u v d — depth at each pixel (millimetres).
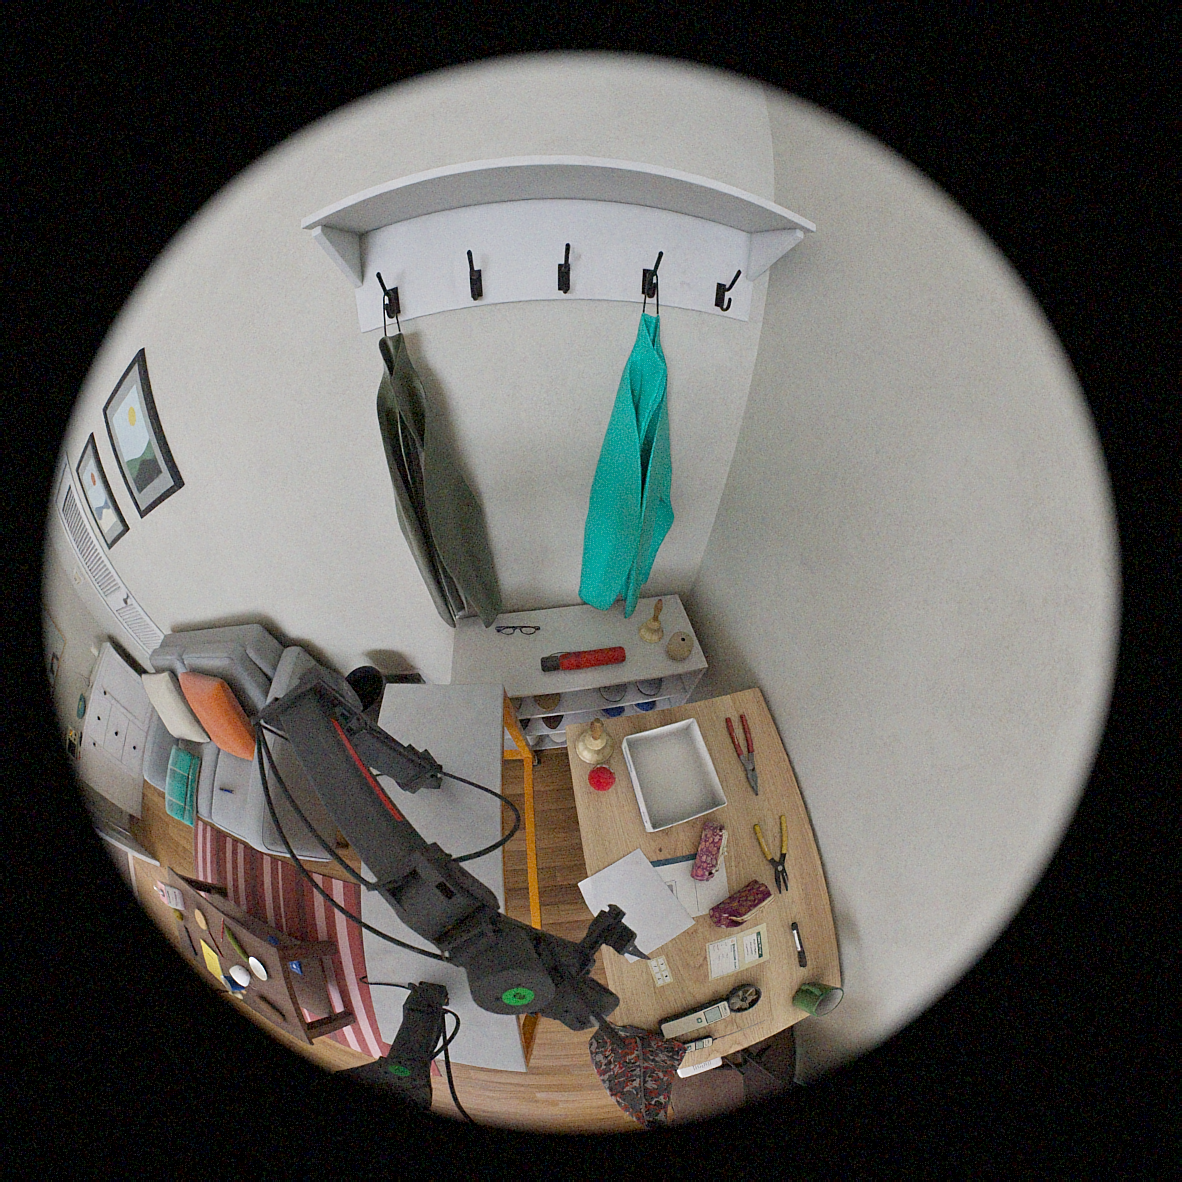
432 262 347
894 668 360
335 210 131
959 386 159
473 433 646
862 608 433
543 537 896
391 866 174
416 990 209
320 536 741
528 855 889
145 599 611
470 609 1066
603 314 495
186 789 498
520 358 544
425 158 157
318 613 954
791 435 543
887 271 164
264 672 855
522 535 879
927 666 293
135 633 714
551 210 307
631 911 419
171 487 406
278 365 389
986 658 187
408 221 264
